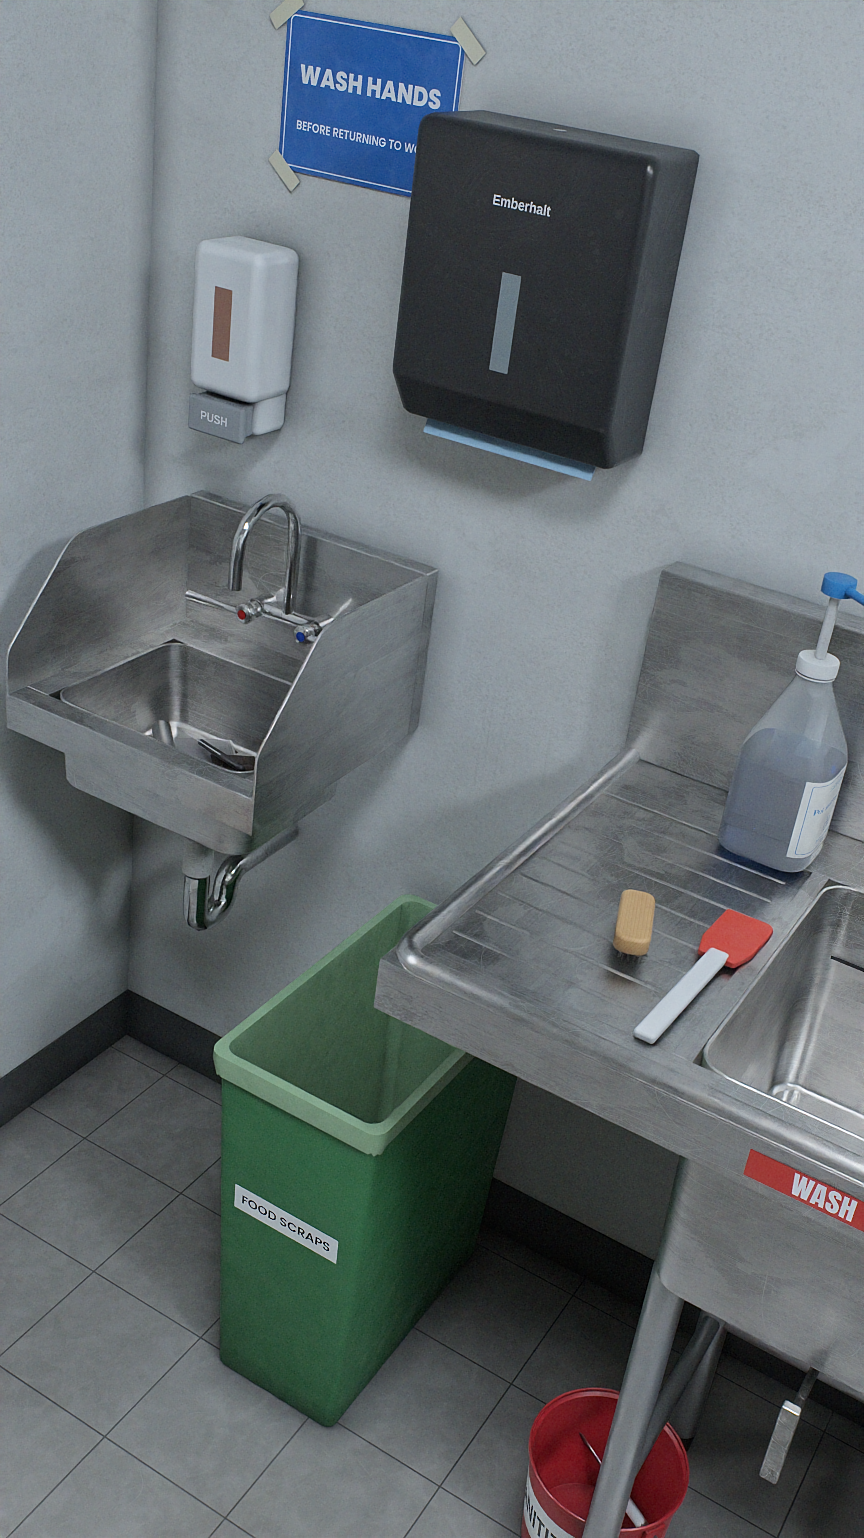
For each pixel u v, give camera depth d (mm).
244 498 2157
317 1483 1999
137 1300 2221
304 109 1885
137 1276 2260
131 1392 2085
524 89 1736
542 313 1681
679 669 1842
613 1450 1689
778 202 1637
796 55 1576
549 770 2055
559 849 1711
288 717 1816
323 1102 1808
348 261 1933
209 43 1924
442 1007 1462
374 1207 1870
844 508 1719
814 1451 2137
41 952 2427
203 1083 2644
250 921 2464
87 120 1907
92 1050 2651
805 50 1570
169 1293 2239
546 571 1947
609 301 1636
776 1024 1707
